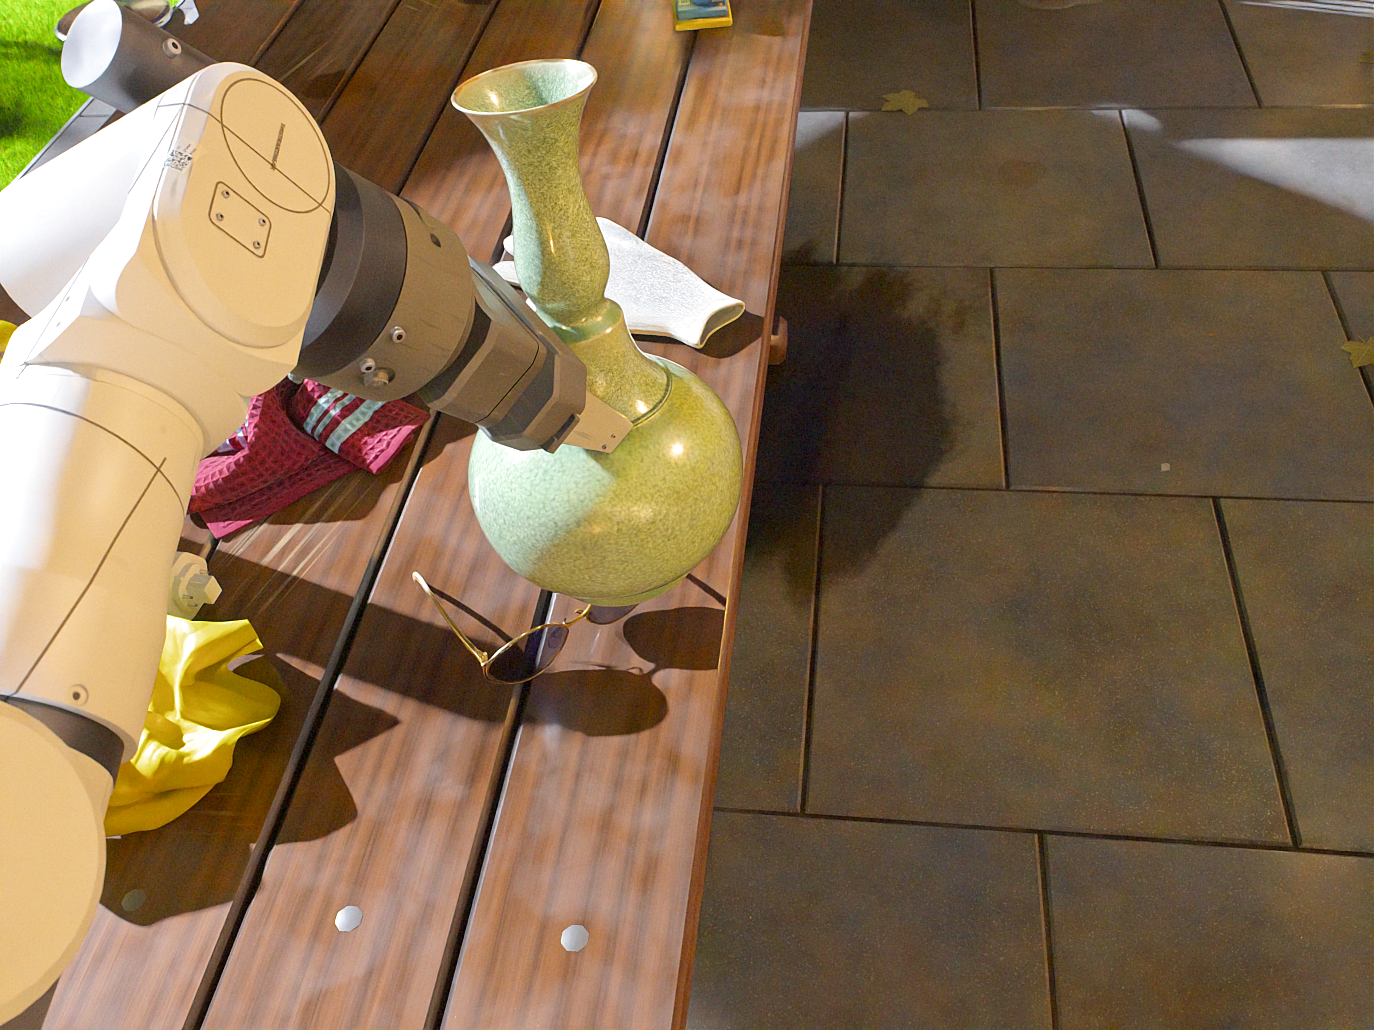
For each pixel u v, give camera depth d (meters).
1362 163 2.483
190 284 0.380
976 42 2.970
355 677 0.807
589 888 0.691
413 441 0.964
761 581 1.834
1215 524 1.847
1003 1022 1.365
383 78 1.398
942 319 2.234
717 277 1.086
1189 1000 1.366
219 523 0.910
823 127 2.737
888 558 1.847
